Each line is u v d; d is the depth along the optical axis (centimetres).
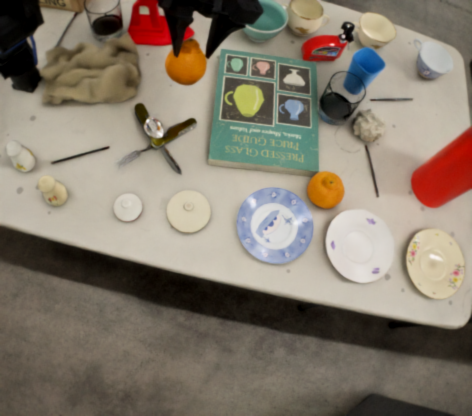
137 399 125.5
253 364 133.9
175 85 78.7
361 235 73.0
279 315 140.2
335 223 71.7
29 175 69.3
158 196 71.1
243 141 73.5
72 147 72.0
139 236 68.5
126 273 138.2
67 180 69.9
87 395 123.7
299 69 80.5
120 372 127.6
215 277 68.0
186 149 74.6
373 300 69.9
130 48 75.9
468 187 65.5
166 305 136.6
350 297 69.6
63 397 122.3
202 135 75.9
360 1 196.1
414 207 76.9
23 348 125.3
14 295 130.4
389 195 76.9
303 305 134.6
